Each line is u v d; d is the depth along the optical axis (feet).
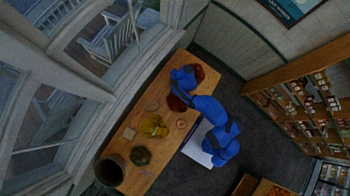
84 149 2.241
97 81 1.749
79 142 2.121
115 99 2.525
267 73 4.875
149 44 2.729
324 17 1.401
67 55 0.944
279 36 3.104
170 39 3.166
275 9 2.434
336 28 1.285
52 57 0.773
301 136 5.463
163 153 3.069
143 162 2.608
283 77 3.611
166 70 3.552
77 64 1.155
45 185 1.160
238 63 5.769
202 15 4.402
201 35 5.713
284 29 2.753
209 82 3.654
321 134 3.442
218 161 2.340
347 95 1.916
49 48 0.728
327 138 3.424
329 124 3.429
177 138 3.201
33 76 0.655
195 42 6.469
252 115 6.420
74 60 1.079
